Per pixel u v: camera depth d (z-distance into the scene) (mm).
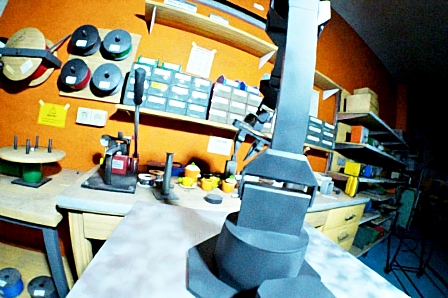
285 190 222
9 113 629
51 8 623
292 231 213
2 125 614
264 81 450
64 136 808
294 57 198
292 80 202
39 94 707
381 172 2399
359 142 1395
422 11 893
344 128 1709
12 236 672
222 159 1215
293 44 196
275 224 216
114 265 189
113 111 910
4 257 527
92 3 732
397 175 2096
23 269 548
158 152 1044
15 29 542
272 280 157
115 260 199
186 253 260
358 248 1525
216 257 232
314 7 183
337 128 1626
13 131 656
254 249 179
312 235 380
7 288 354
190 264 223
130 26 862
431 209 2333
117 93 881
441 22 833
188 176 799
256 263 175
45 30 644
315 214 815
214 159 1192
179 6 807
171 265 223
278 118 210
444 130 2727
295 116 206
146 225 318
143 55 927
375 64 2047
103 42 724
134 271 191
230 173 926
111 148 579
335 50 1586
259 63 1227
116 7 800
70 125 816
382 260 1483
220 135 1187
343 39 1642
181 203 555
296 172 208
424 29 1083
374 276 210
